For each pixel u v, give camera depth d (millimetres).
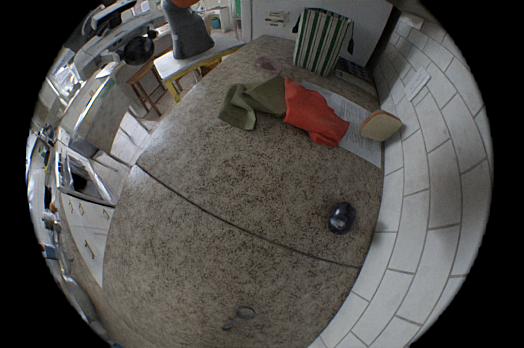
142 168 301
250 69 426
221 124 341
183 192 282
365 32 326
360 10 227
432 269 54
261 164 306
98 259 288
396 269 130
